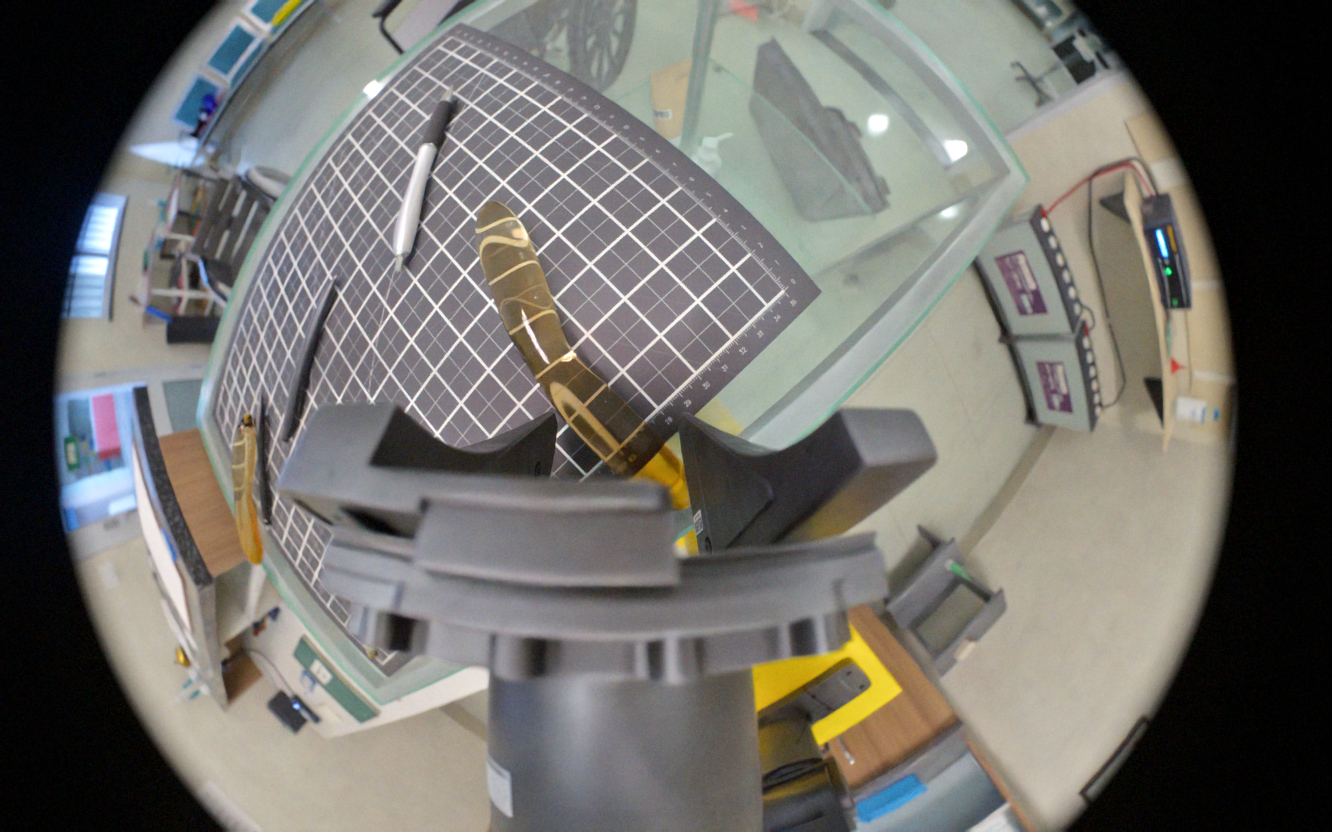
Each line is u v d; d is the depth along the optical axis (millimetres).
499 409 173
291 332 169
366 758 735
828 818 99
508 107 149
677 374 168
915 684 633
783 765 171
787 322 163
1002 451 1152
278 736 449
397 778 765
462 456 65
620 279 163
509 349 168
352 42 875
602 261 162
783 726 211
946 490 1184
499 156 154
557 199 158
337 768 568
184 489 151
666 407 170
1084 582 480
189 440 179
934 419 1144
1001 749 338
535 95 147
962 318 1082
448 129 150
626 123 150
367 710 509
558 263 162
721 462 102
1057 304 656
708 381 168
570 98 148
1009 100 815
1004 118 860
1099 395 645
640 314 165
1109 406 601
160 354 654
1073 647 368
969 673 696
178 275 732
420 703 503
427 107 147
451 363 170
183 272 757
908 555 1227
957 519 1202
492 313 166
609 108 149
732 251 159
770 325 164
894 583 1247
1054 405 878
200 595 122
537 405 172
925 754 406
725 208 156
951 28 745
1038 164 506
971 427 1144
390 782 717
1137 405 462
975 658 724
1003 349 1087
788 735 199
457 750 1173
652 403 170
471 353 169
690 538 617
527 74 145
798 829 101
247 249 664
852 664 219
